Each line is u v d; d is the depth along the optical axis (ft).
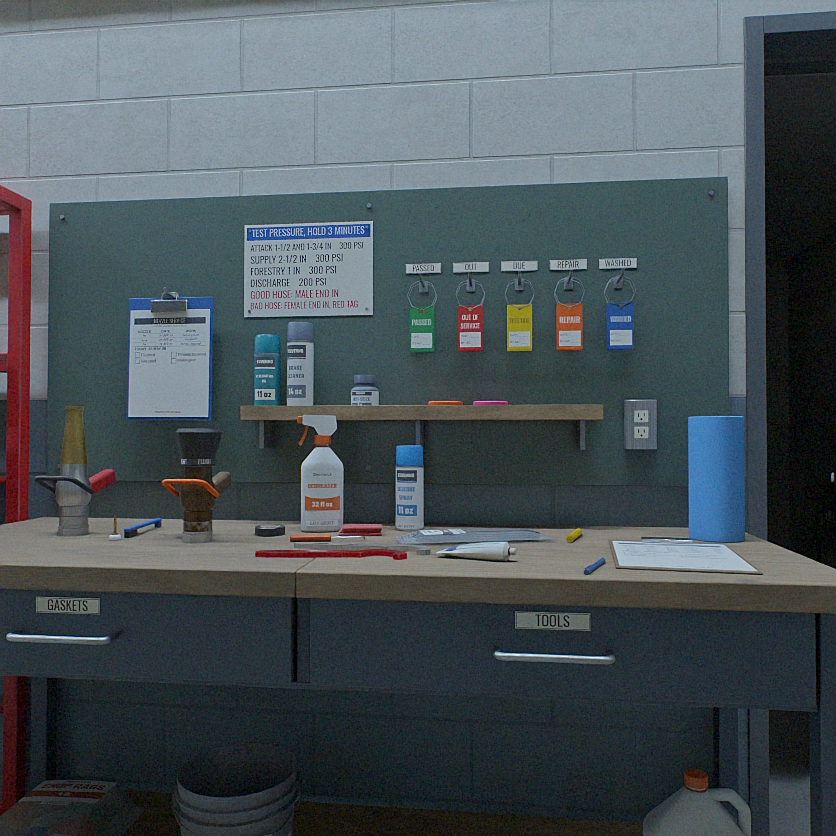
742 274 5.617
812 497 19.821
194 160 6.172
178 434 4.784
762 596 3.533
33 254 6.334
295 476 5.941
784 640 3.610
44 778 5.971
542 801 5.727
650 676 3.684
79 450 5.152
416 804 5.845
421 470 5.414
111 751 6.165
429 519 5.875
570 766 5.706
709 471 4.868
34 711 5.992
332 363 5.921
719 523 4.836
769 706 3.675
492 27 5.886
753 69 5.610
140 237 6.141
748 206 5.596
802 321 20.477
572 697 3.793
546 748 5.730
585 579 3.637
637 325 5.635
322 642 3.891
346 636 3.876
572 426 5.681
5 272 6.363
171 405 5.961
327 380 5.924
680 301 5.600
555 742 5.723
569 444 5.681
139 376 6.006
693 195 5.602
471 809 5.792
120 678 4.094
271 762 5.082
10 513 6.103
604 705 5.683
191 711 6.086
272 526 5.249
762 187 5.586
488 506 5.820
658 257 5.626
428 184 5.926
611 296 5.663
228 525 5.697
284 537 5.044
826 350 18.953
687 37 5.700
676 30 5.711
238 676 3.944
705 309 5.576
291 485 6.018
